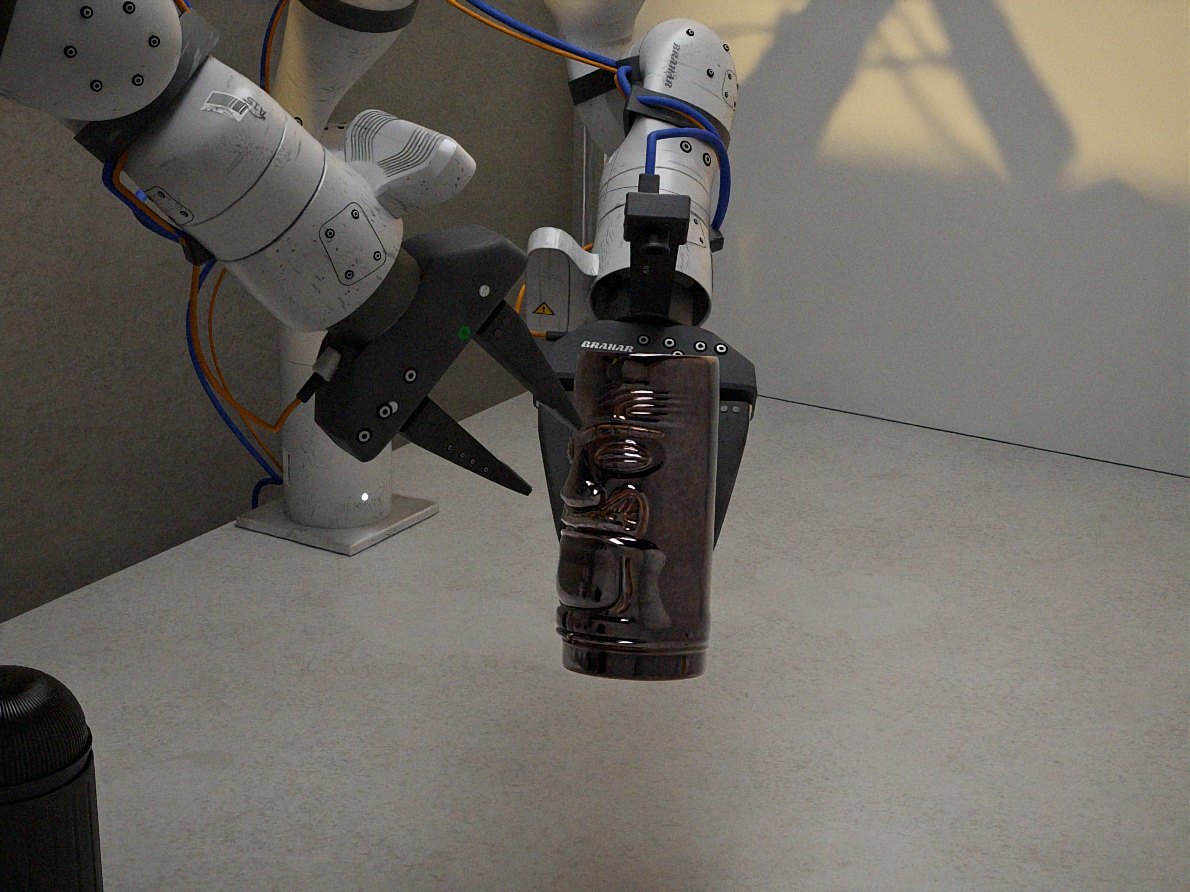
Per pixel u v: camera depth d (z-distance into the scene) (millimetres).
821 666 1437
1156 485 1819
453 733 1328
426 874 1158
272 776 1267
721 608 1534
